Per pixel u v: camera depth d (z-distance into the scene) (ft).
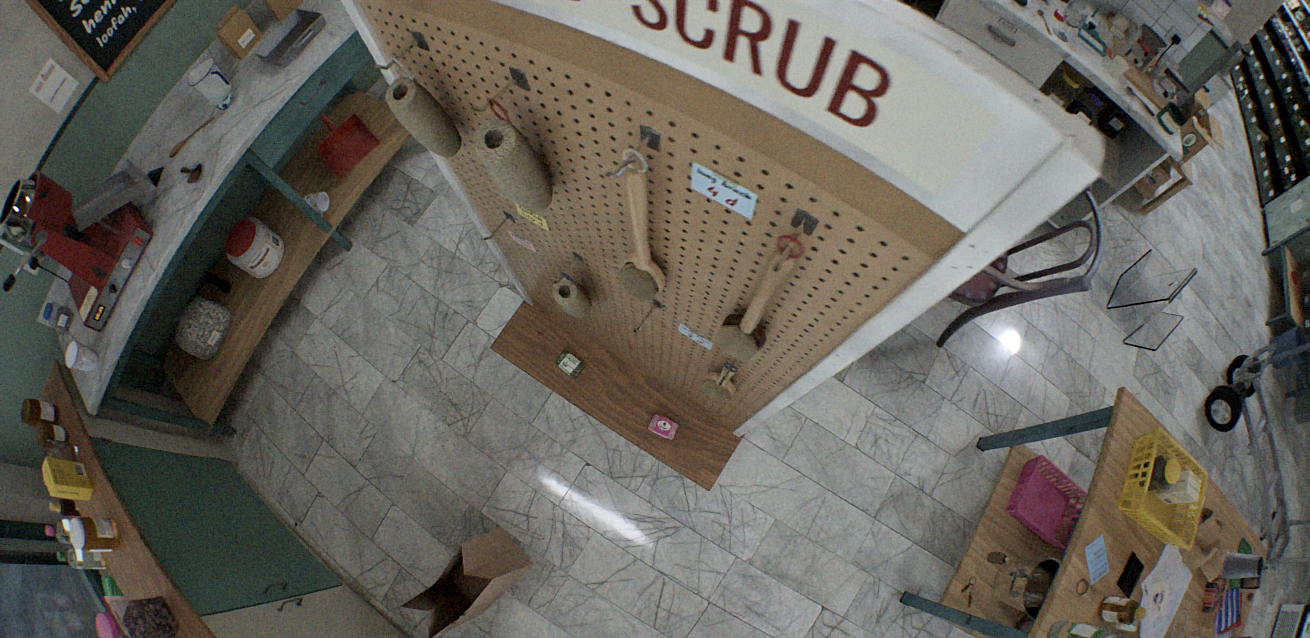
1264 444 5.695
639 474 5.818
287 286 5.741
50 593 4.890
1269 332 6.298
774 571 5.553
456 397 6.014
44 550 3.360
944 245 1.319
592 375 5.670
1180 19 3.336
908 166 1.134
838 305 1.995
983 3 4.242
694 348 3.714
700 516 5.708
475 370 6.091
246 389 6.015
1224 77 4.500
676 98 1.460
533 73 1.725
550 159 2.319
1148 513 2.792
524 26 1.486
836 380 6.067
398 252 6.469
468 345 6.164
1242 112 8.030
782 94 1.181
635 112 1.637
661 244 2.485
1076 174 0.791
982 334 6.211
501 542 5.427
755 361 3.187
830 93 1.086
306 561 5.019
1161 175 6.161
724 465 5.447
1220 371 6.082
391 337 6.189
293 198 5.043
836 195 1.440
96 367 3.314
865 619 5.393
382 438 5.888
